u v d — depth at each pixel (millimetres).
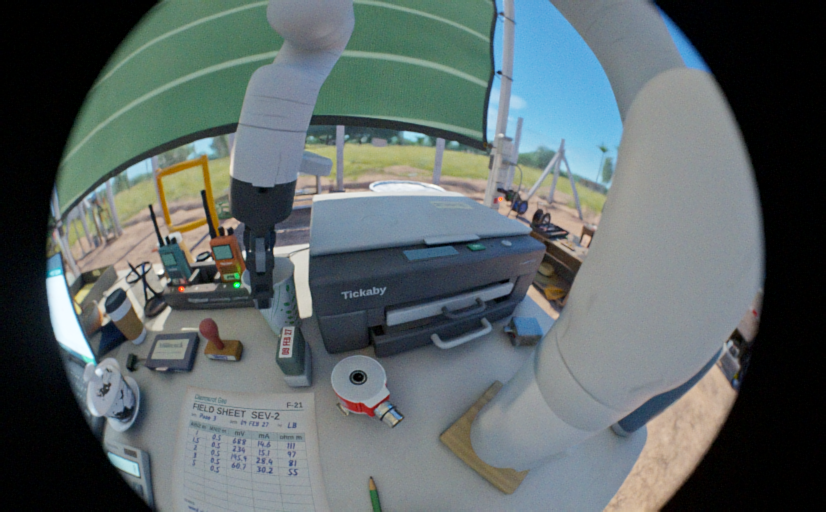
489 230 332
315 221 306
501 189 713
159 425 85
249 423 157
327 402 211
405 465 154
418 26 365
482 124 622
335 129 37153
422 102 515
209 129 341
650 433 368
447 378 258
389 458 160
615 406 53
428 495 122
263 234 183
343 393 179
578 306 80
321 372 247
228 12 147
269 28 242
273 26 72
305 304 356
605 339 63
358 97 461
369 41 369
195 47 169
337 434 177
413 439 182
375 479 137
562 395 81
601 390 60
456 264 265
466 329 315
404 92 487
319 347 282
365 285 229
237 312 307
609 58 51
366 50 383
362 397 178
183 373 172
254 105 113
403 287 251
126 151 196
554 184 5383
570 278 1717
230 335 261
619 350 55
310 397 211
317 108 441
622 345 54
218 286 292
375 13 312
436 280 266
